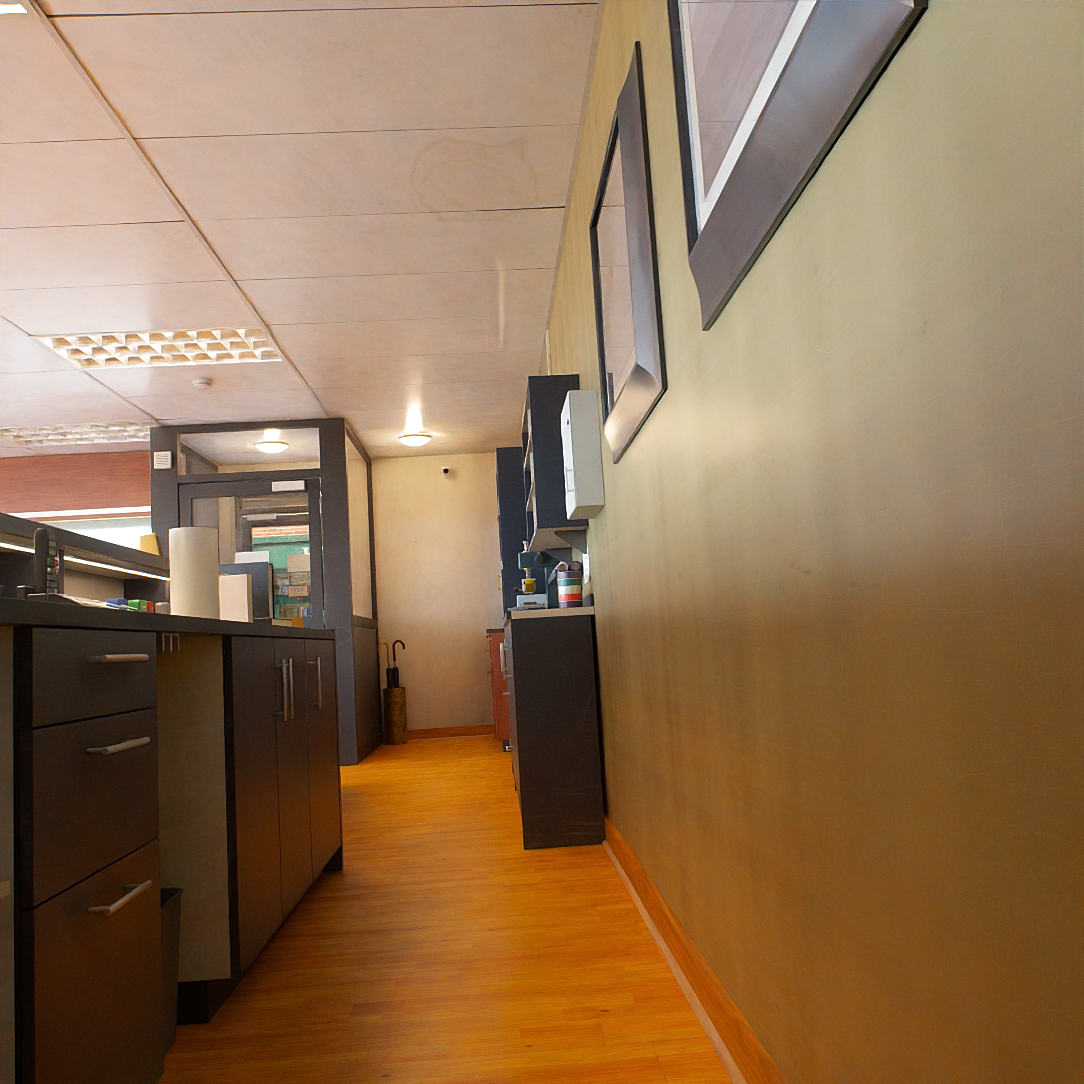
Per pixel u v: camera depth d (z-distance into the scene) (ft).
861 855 3.404
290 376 18.815
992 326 2.348
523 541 15.602
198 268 13.393
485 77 9.299
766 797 4.596
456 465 27.234
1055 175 2.057
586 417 10.366
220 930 6.564
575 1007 6.400
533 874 10.201
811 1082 4.114
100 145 10.076
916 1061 3.019
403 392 20.454
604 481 10.198
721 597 5.287
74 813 4.157
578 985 6.810
